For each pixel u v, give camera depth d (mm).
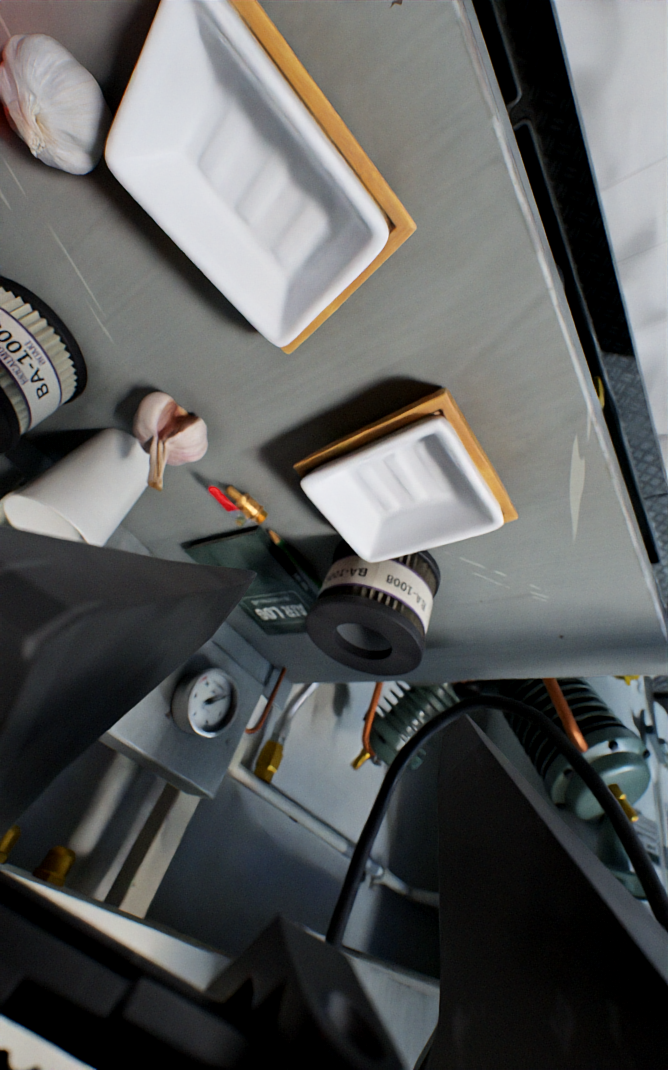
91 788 589
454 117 210
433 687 883
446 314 269
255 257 251
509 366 279
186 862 667
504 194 224
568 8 198
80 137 231
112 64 234
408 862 1075
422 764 1200
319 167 211
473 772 112
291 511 425
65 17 227
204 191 237
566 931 75
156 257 297
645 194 230
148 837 539
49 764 74
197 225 236
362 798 991
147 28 221
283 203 234
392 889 1012
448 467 314
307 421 351
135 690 89
